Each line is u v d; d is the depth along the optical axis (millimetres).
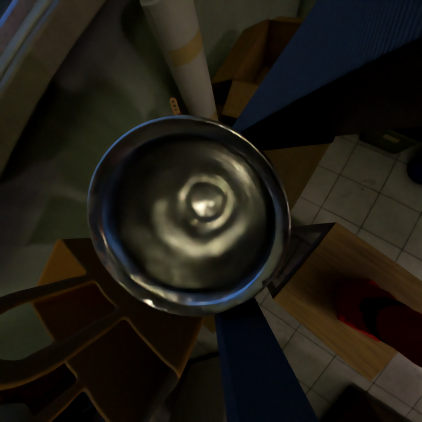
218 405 639
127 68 257
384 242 848
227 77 323
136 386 168
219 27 372
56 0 126
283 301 484
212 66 435
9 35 143
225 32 399
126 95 282
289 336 919
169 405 1057
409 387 698
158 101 350
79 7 137
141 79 289
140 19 228
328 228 495
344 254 454
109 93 256
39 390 504
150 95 325
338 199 952
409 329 238
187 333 160
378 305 316
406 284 396
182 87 273
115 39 218
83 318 205
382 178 894
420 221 805
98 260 185
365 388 761
